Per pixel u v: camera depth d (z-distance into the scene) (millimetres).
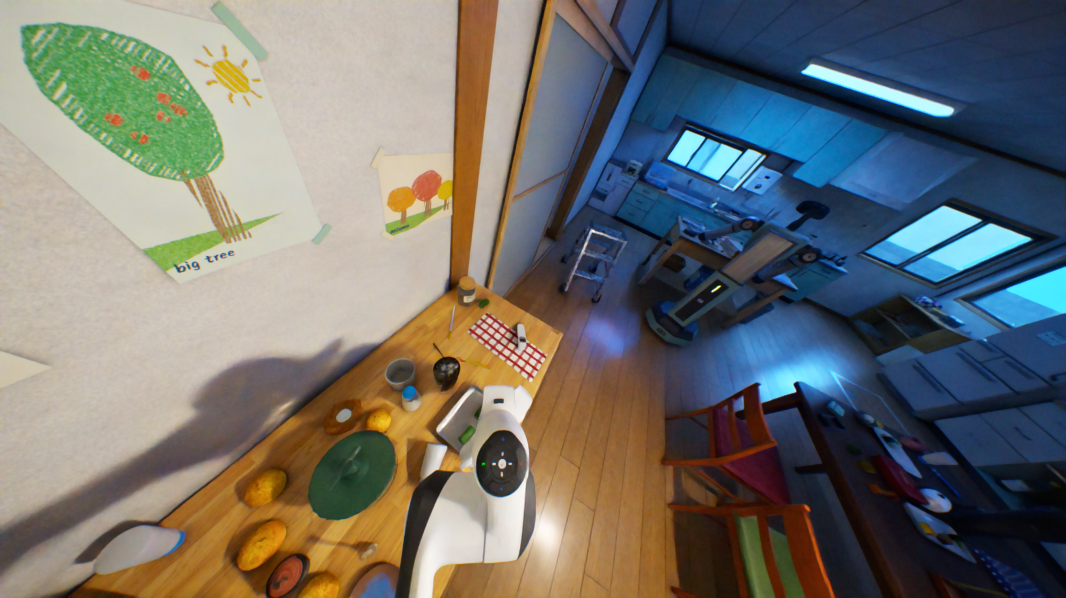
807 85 3017
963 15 1202
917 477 1255
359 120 452
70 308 284
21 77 205
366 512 591
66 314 284
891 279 3756
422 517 285
